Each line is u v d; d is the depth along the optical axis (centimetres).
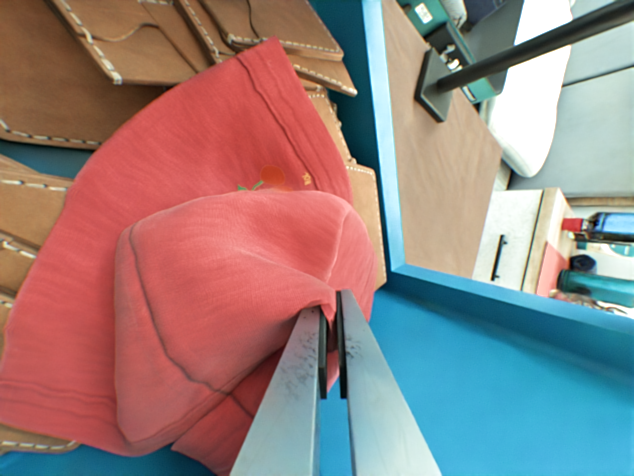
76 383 10.6
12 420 10.0
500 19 60.1
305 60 15.1
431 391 12.5
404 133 27.9
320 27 17.1
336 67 17.4
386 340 16.4
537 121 69.9
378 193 20.2
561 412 10.6
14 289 9.6
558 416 10.5
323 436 11.2
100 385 11.1
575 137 84.6
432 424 11.0
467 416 11.0
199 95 10.6
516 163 80.4
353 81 18.8
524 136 70.2
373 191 19.2
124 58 9.3
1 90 10.3
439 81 28.1
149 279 7.8
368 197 18.2
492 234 64.2
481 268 64.4
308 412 5.1
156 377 8.0
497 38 59.5
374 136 18.8
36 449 11.4
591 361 12.3
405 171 28.8
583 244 74.1
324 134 12.3
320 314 8.1
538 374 12.4
